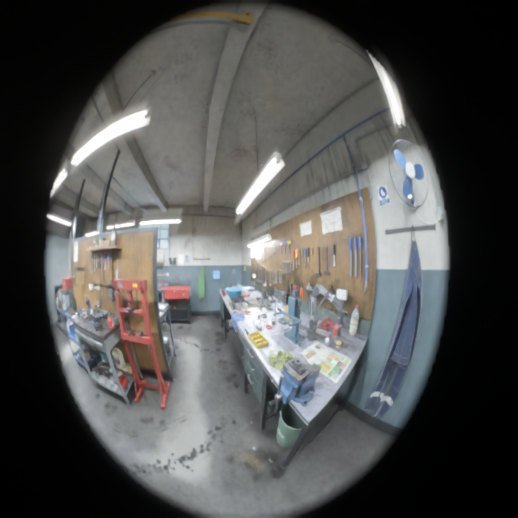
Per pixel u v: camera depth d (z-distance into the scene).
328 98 0.633
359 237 0.803
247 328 1.312
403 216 0.322
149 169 1.724
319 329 1.102
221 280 4.260
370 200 0.667
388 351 0.388
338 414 0.625
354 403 0.549
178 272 3.699
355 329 0.769
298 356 0.788
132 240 1.119
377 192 0.568
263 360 0.805
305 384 0.431
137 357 1.059
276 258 2.346
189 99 0.795
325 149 1.086
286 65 0.443
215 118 1.031
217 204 4.070
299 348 0.882
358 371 0.649
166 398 0.924
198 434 0.642
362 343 0.630
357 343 0.666
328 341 0.841
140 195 2.444
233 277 4.424
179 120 1.042
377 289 0.641
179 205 3.682
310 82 0.546
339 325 0.730
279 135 1.492
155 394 0.903
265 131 1.450
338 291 1.048
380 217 0.584
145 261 1.208
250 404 1.131
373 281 0.675
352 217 0.888
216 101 0.809
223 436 0.686
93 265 0.733
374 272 0.668
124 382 0.604
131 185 1.874
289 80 0.616
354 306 0.868
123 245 1.053
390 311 0.466
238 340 2.325
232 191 3.310
